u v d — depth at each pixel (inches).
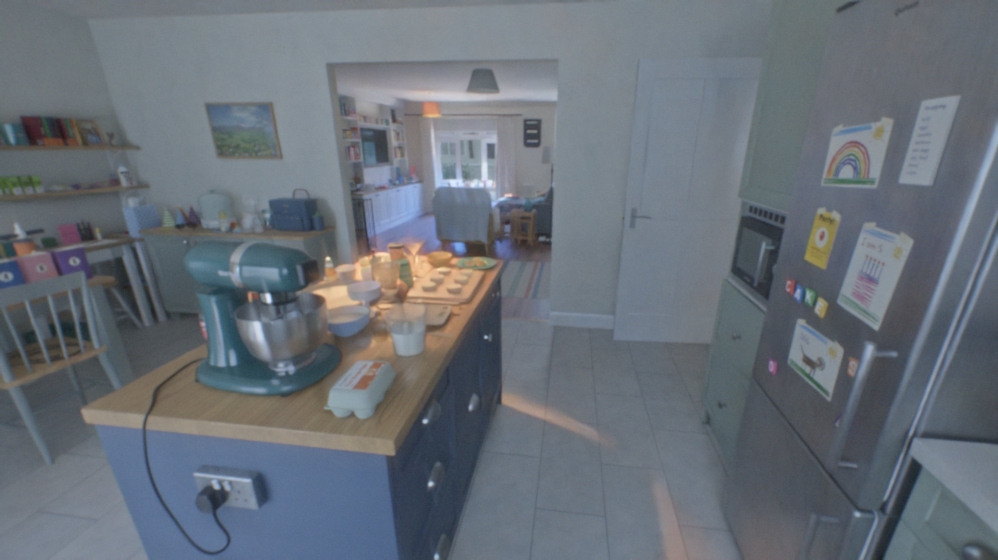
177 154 135.45
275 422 33.79
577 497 69.43
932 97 30.63
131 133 135.16
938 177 29.80
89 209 127.81
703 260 116.63
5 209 108.81
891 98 34.60
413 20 113.15
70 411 90.56
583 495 69.85
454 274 71.20
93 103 127.49
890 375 33.28
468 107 338.00
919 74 31.89
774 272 57.77
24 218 112.68
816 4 52.10
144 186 136.26
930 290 30.00
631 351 119.85
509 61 115.94
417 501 41.17
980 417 32.00
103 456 77.58
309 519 36.04
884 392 33.81
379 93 290.46
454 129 349.03
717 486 71.98
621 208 122.32
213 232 124.56
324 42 118.06
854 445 36.94
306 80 122.21
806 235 46.02
